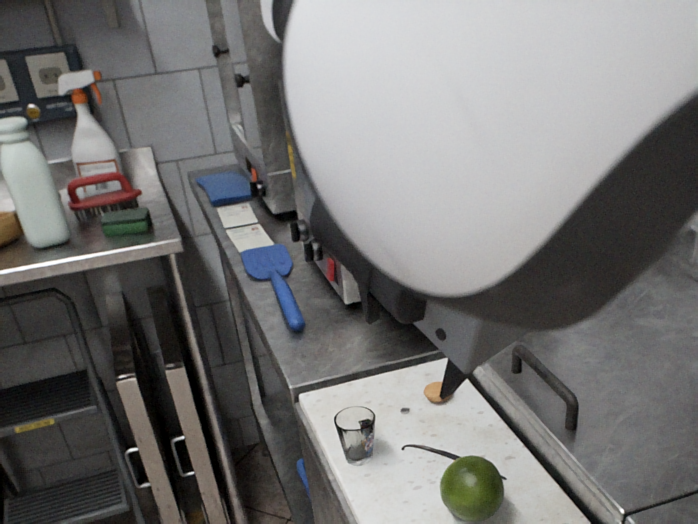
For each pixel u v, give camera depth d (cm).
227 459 192.3
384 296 32.9
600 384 95.7
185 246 207.2
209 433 238.0
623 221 12.6
